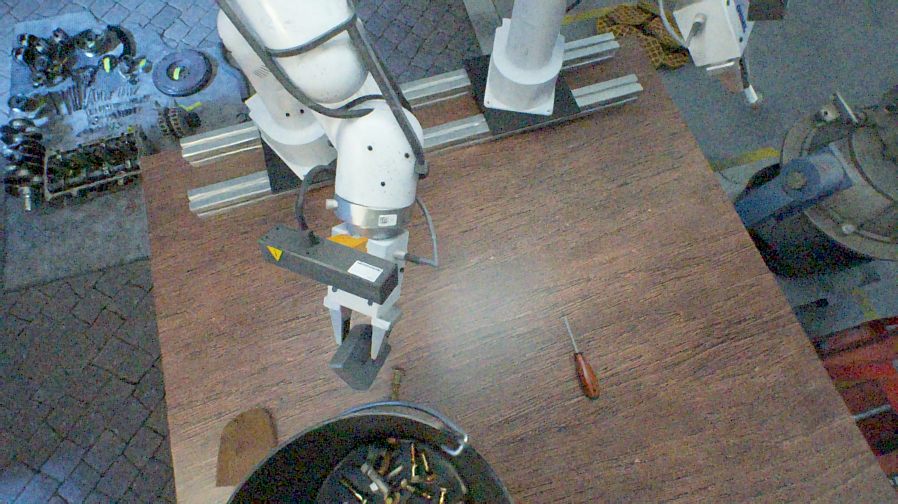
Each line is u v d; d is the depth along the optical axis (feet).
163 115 5.516
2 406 4.828
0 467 4.630
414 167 1.251
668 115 2.823
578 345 2.343
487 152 2.709
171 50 6.382
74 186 5.357
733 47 1.618
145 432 4.767
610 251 2.517
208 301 2.378
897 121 2.873
